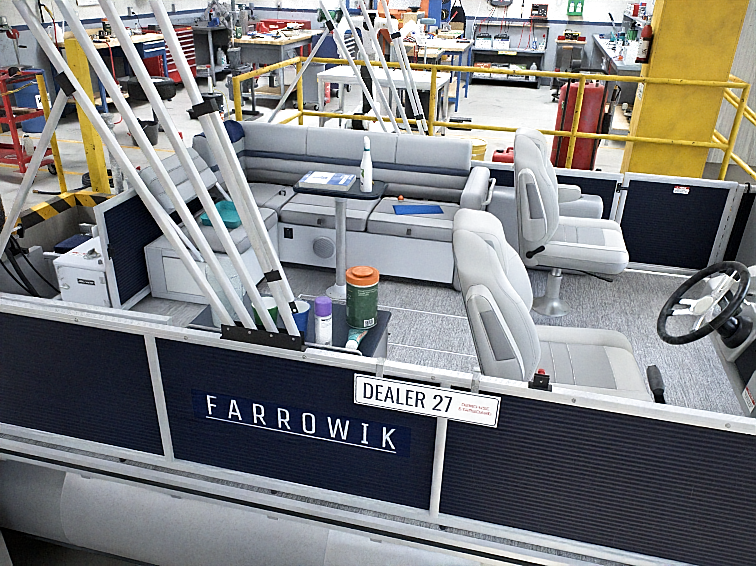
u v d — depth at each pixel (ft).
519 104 31.159
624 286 13.003
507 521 6.937
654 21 16.410
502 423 6.366
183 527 8.347
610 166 21.305
